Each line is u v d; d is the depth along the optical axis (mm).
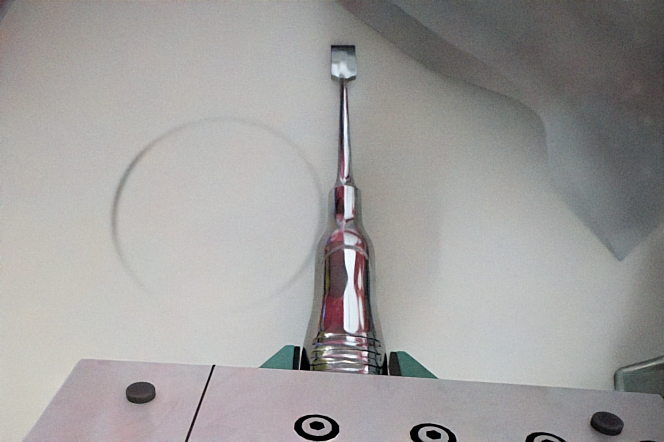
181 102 223
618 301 192
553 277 197
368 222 208
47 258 224
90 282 221
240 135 218
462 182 204
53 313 222
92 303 220
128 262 219
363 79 213
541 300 196
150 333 215
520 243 199
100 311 219
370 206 208
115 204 222
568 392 113
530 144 202
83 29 233
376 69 213
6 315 224
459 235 203
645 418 104
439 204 205
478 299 200
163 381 122
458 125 206
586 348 193
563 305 195
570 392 113
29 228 227
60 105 230
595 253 195
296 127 215
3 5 240
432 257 203
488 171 203
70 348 219
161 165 221
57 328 221
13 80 235
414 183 207
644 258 192
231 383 121
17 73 235
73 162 227
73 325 220
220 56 222
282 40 219
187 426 108
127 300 218
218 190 217
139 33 229
